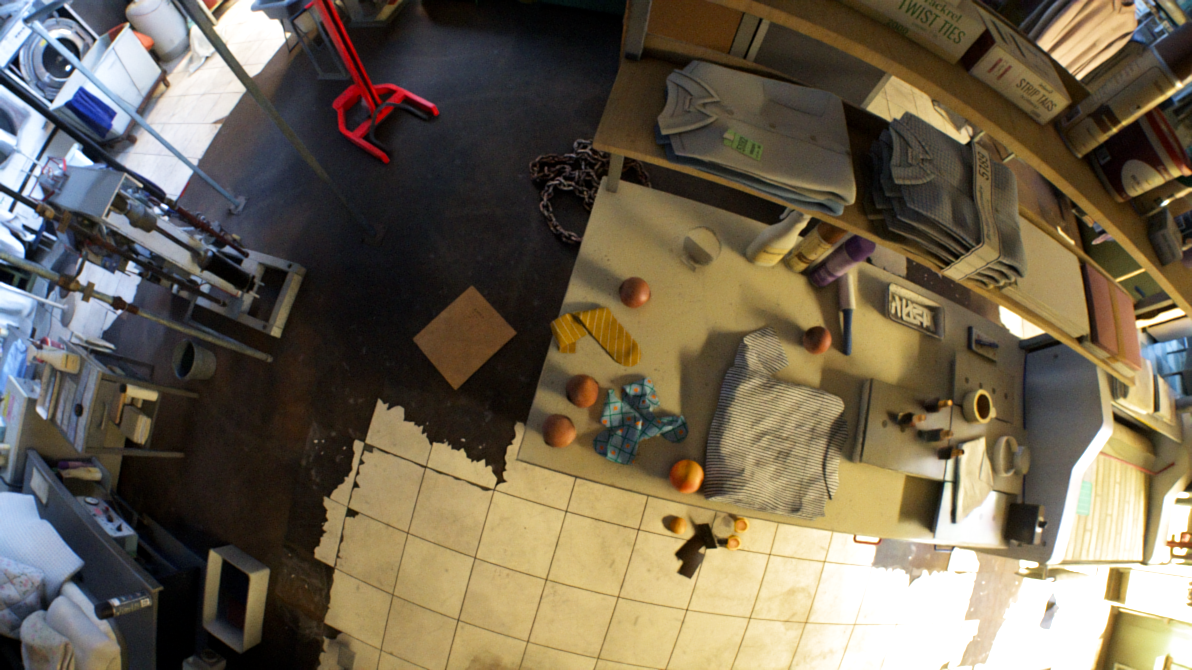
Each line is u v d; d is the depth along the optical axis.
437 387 1.869
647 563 1.703
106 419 1.155
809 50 1.539
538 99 2.274
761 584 1.680
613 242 1.071
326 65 2.374
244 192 2.105
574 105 2.268
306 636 1.534
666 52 0.643
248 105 2.298
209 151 2.202
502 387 1.874
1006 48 0.262
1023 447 0.885
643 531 1.739
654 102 0.635
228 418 1.777
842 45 0.319
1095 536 0.773
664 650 1.599
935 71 0.311
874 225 0.596
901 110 2.443
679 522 1.719
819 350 0.960
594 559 1.703
